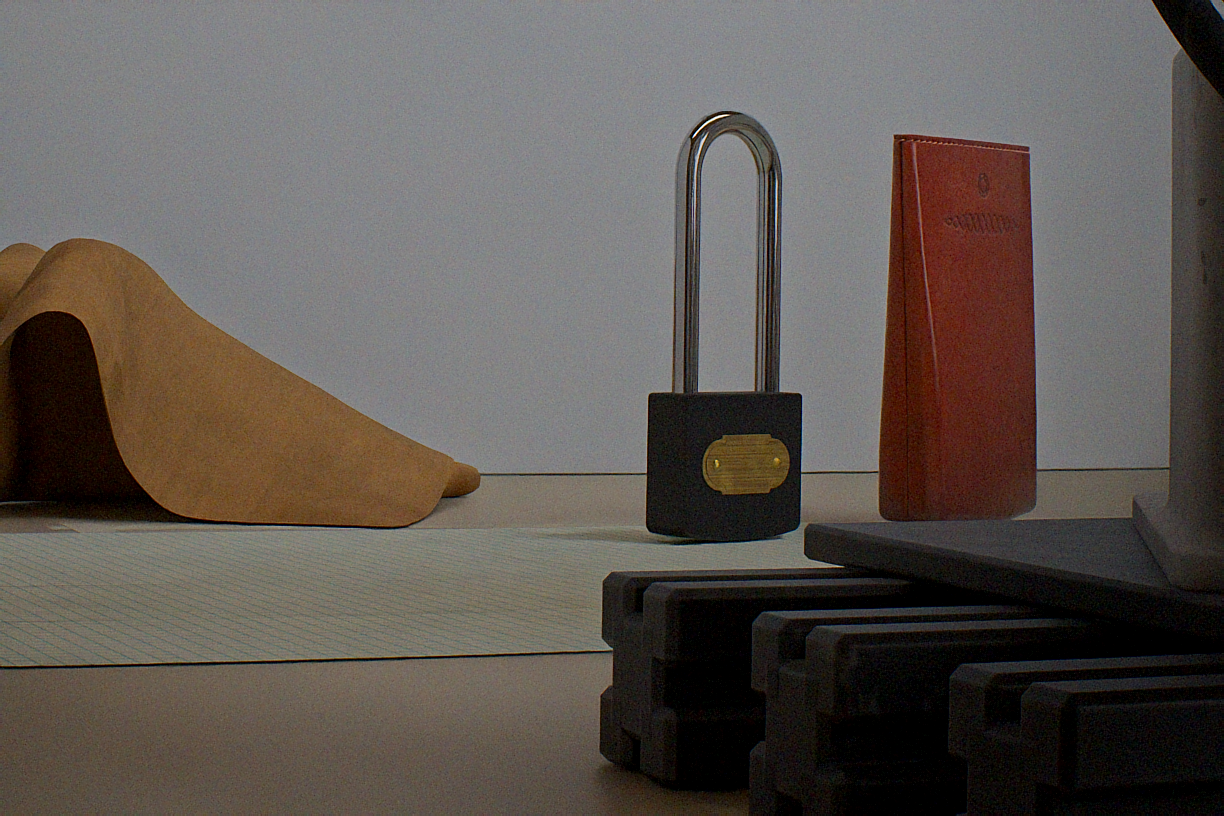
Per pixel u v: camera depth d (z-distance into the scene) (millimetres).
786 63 1243
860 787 376
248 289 1173
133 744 470
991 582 422
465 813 413
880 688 377
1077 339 1275
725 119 884
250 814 409
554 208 1210
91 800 417
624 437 1213
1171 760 322
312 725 495
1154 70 1293
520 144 1208
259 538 864
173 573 752
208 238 1169
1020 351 962
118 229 1159
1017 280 965
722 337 1228
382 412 1185
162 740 475
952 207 934
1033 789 324
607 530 915
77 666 566
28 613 651
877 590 443
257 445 981
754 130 892
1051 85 1278
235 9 1177
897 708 378
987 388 938
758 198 899
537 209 1208
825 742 381
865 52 1253
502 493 1089
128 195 1161
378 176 1190
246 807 414
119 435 926
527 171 1208
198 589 713
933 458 917
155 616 651
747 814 414
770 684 396
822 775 380
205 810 411
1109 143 1284
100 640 604
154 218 1163
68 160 1155
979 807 337
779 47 1242
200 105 1171
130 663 568
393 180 1192
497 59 1207
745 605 437
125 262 996
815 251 1242
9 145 1149
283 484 956
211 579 738
